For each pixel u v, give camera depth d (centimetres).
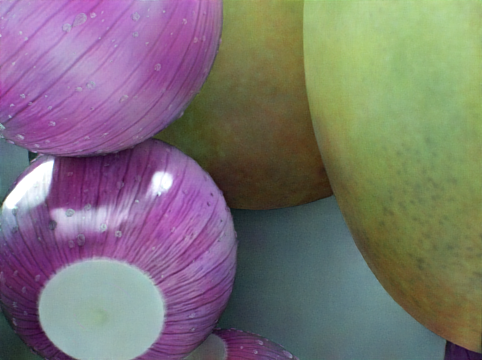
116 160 30.7
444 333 28.3
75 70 27.1
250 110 33.3
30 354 37.1
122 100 27.9
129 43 27.1
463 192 24.2
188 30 28.1
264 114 33.4
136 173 30.5
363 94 25.5
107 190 29.9
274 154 34.3
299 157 34.6
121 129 28.7
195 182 31.5
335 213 42.4
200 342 32.3
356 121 26.0
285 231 42.1
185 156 32.6
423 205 25.1
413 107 24.3
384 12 24.7
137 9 27.0
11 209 30.9
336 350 40.2
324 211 42.4
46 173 30.9
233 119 33.5
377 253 27.8
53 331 30.1
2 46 27.1
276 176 35.0
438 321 27.8
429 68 23.9
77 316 30.0
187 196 30.8
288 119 33.6
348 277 41.3
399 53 24.4
